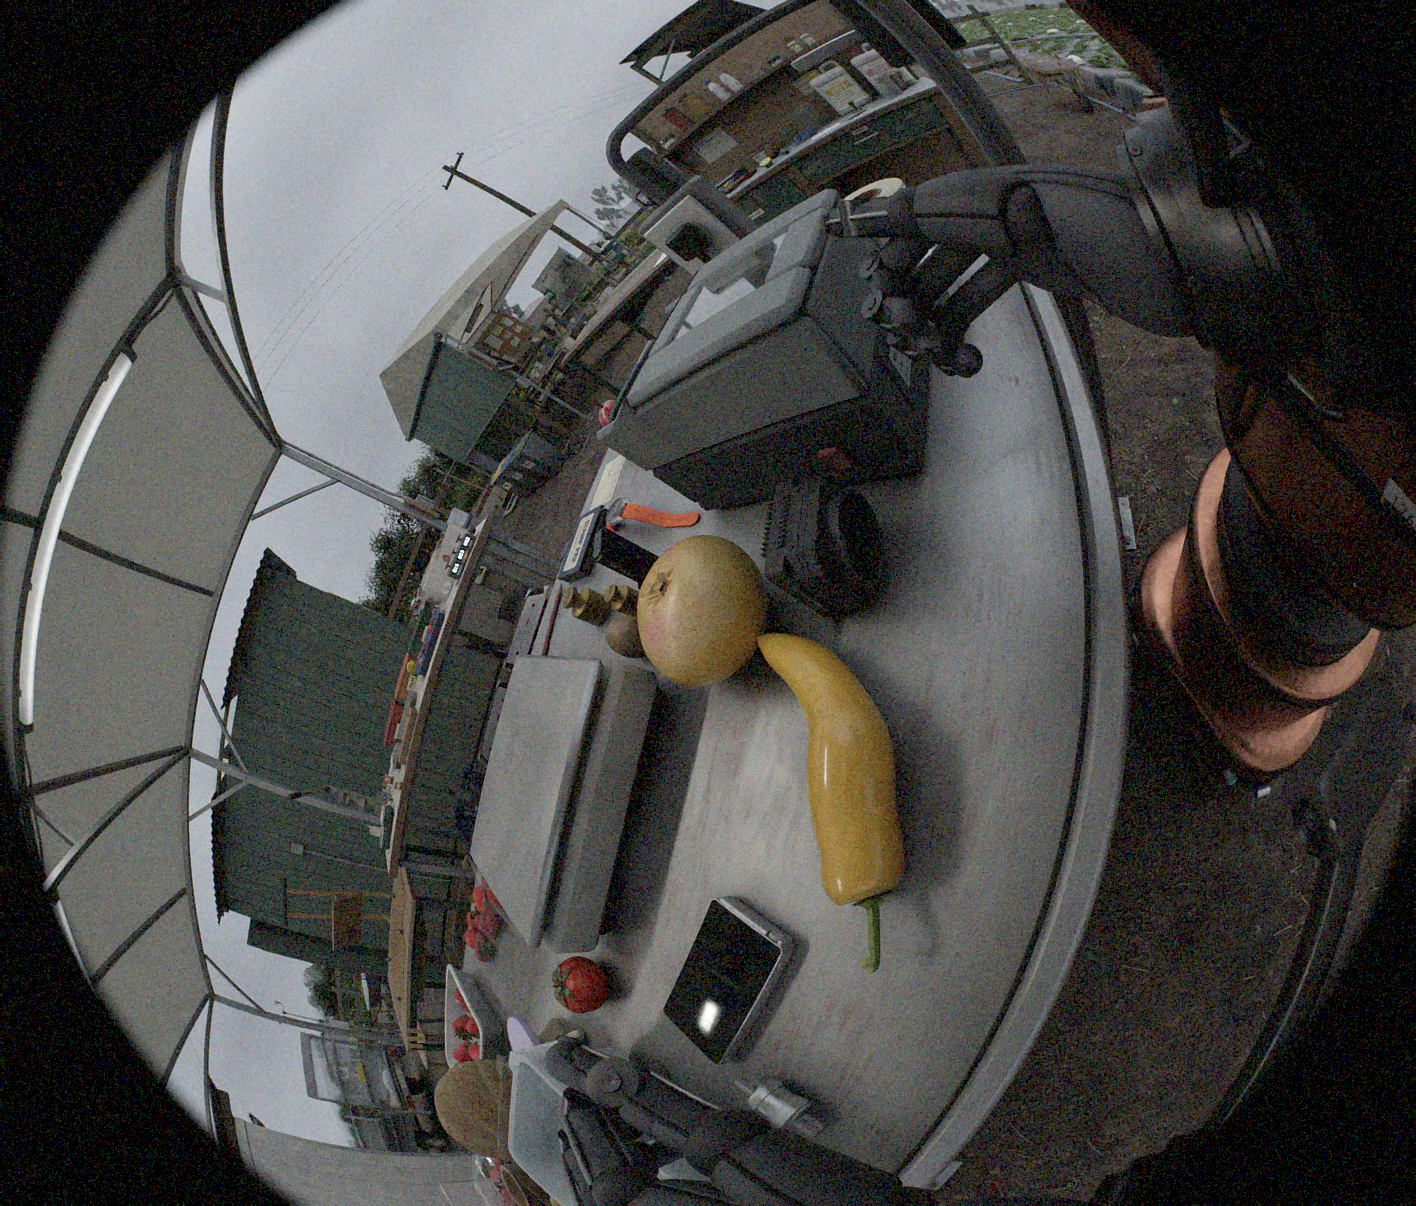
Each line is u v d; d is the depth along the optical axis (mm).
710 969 238
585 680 346
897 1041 151
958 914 169
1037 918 140
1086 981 477
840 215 107
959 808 193
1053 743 170
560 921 299
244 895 1665
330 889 2285
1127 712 114
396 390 4232
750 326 203
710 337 230
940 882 183
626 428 330
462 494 6304
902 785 221
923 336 113
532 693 421
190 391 664
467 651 3368
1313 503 82
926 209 75
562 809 316
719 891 277
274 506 1516
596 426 4225
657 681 381
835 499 241
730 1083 194
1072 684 172
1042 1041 461
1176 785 521
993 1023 125
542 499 4674
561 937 295
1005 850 167
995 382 253
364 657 2763
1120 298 54
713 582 284
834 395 233
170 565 881
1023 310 245
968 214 67
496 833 386
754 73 865
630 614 479
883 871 176
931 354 115
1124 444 788
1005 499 229
